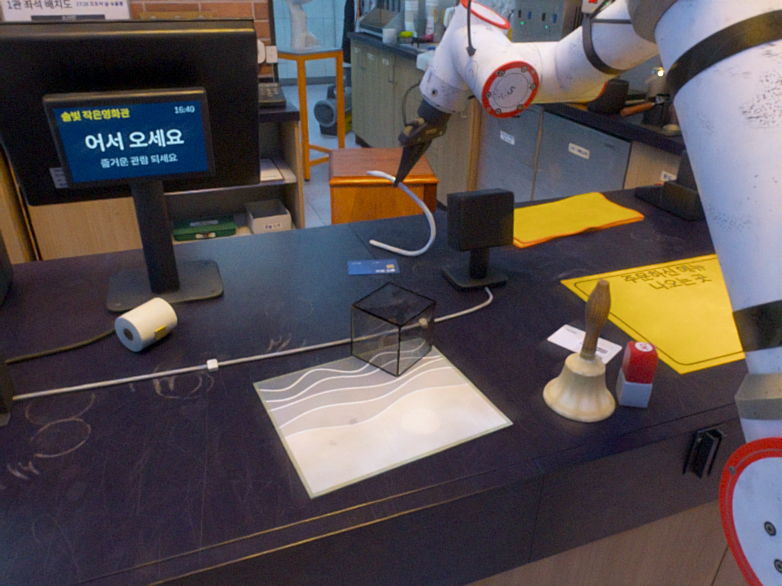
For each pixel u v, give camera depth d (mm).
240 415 683
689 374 764
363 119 4845
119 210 2099
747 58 352
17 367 758
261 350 800
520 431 666
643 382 688
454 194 916
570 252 1091
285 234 1148
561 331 849
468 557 629
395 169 2032
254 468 611
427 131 939
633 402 701
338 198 1984
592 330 662
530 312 898
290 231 1161
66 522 548
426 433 657
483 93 771
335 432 656
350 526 549
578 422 680
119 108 744
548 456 632
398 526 568
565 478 626
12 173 1932
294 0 3941
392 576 599
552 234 1149
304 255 1065
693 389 736
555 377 755
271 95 2199
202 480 596
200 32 763
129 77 776
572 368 682
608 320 880
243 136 902
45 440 643
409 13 4123
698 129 379
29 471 603
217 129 878
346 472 604
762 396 344
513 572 709
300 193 2300
